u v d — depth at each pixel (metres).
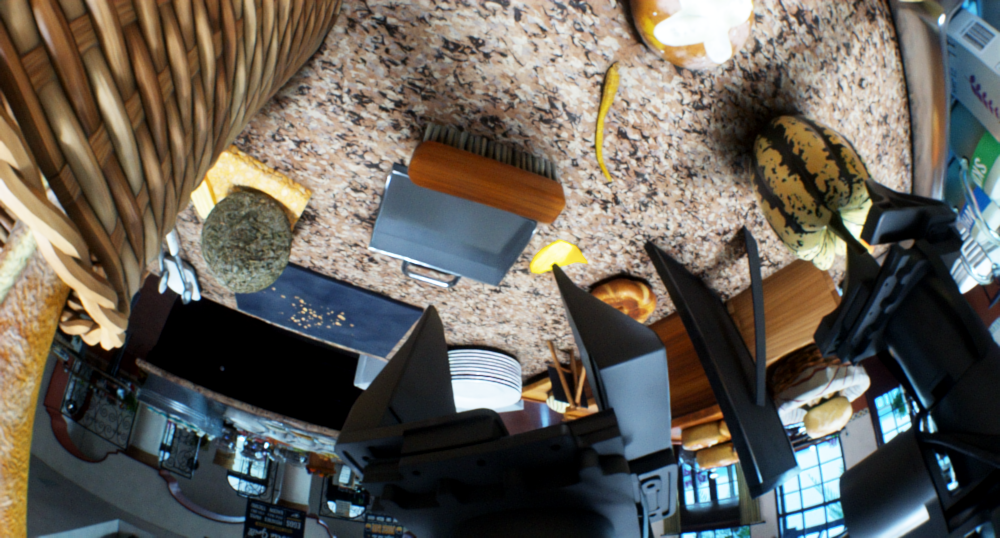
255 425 1.867
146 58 0.053
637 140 0.295
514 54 0.237
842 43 0.159
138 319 3.074
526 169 0.313
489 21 0.214
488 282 0.442
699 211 0.361
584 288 0.497
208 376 1.649
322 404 2.068
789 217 0.211
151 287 2.338
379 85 0.257
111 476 3.506
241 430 2.396
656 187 0.339
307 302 0.537
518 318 0.574
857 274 0.158
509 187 0.279
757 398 0.299
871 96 0.186
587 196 0.356
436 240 0.417
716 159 0.300
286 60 0.160
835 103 0.211
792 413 0.507
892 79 0.158
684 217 0.371
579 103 0.270
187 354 1.625
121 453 3.941
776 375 0.442
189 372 1.574
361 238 0.420
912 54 0.111
